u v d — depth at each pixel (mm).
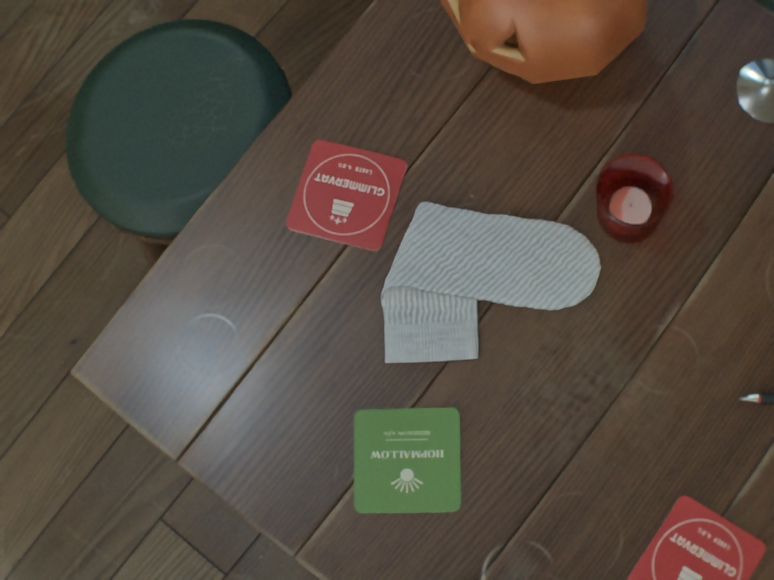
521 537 960
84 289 1858
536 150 1051
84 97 1449
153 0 1991
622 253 1015
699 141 1034
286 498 994
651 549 941
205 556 1716
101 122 1432
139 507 1749
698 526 941
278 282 1048
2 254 1895
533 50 960
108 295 1849
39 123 1953
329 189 1064
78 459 1782
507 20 955
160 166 1405
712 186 1021
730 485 948
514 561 955
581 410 983
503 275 1015
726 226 1009
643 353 989
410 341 1013
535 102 1064
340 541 978
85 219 1891
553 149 1050
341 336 1027
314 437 1006
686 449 962
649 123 1045
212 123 1412
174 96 1431
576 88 1063
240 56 1431
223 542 1718
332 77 1097
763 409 962
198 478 1009
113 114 1434
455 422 993
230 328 1042
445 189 1052
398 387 1009
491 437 987
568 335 1002
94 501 1760
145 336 1050
